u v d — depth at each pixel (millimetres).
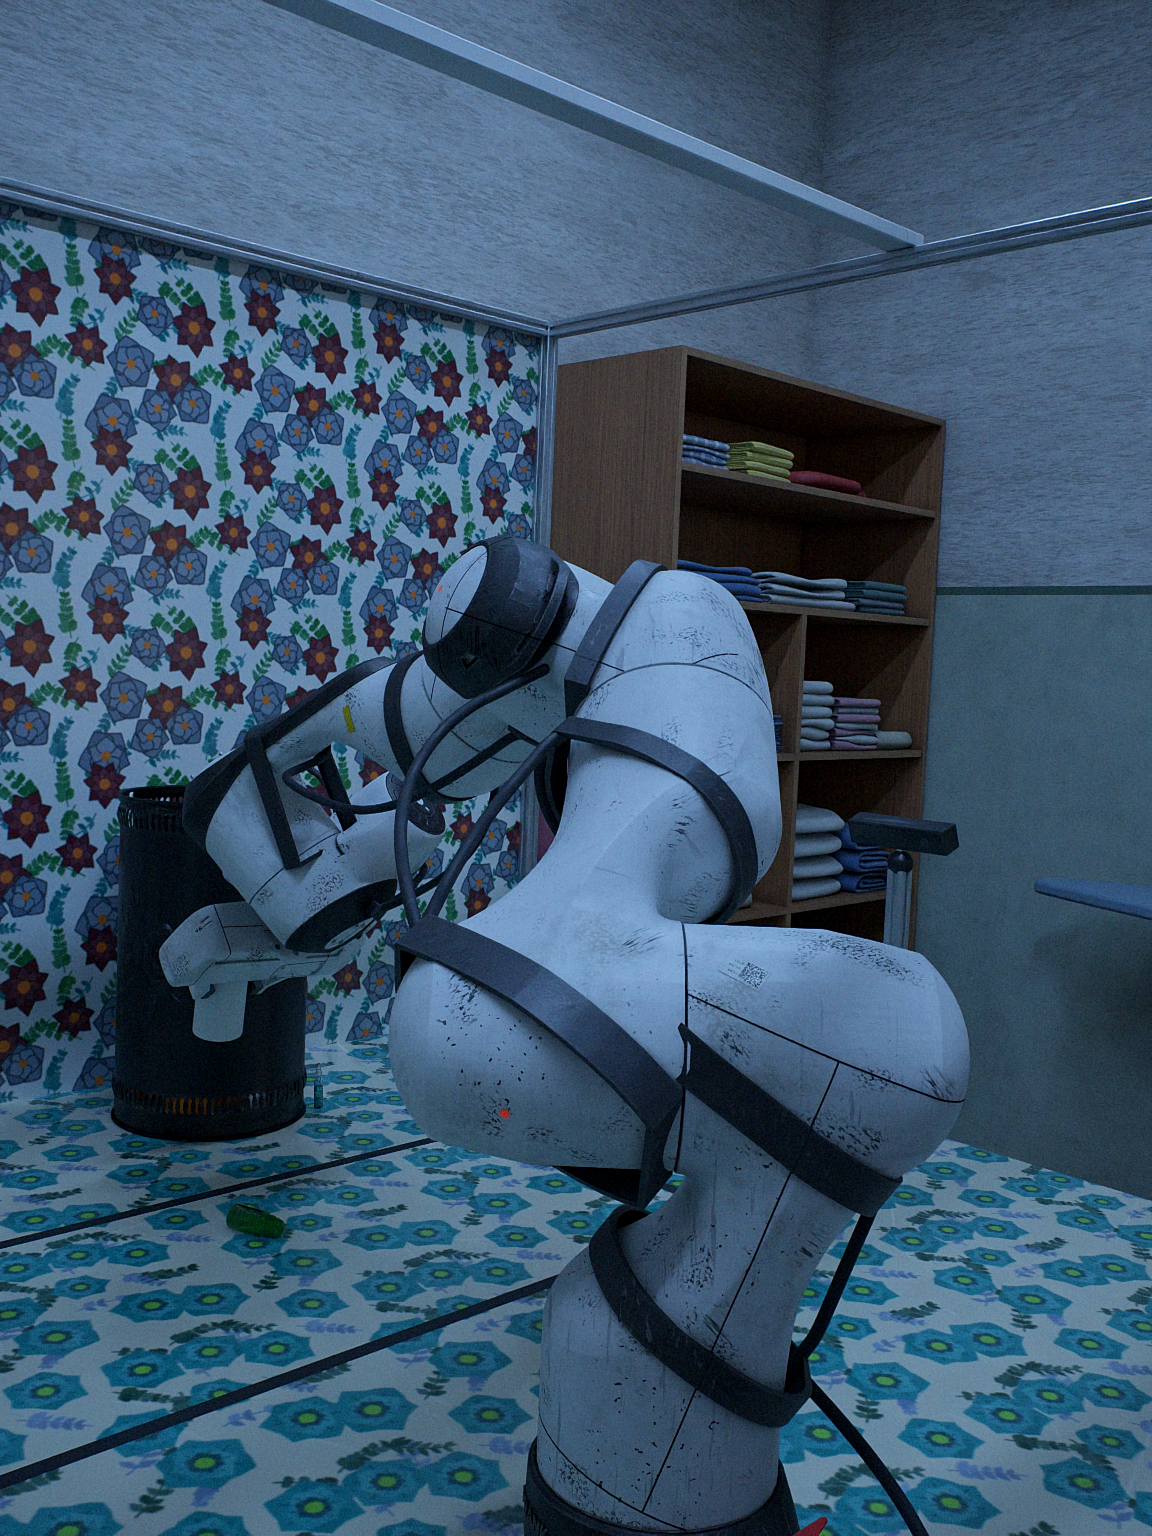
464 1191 1361
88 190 2352
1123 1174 3214
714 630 766
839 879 3441
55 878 1579
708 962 611
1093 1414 995
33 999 1572
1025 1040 3375
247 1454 901
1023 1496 891
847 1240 1282
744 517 3588
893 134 3582
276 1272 1166
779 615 3174
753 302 3576
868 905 3637
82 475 1564
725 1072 589
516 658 827
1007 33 3362
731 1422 608
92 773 1599
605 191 3184
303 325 1740
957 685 3484
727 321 3512
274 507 1732
